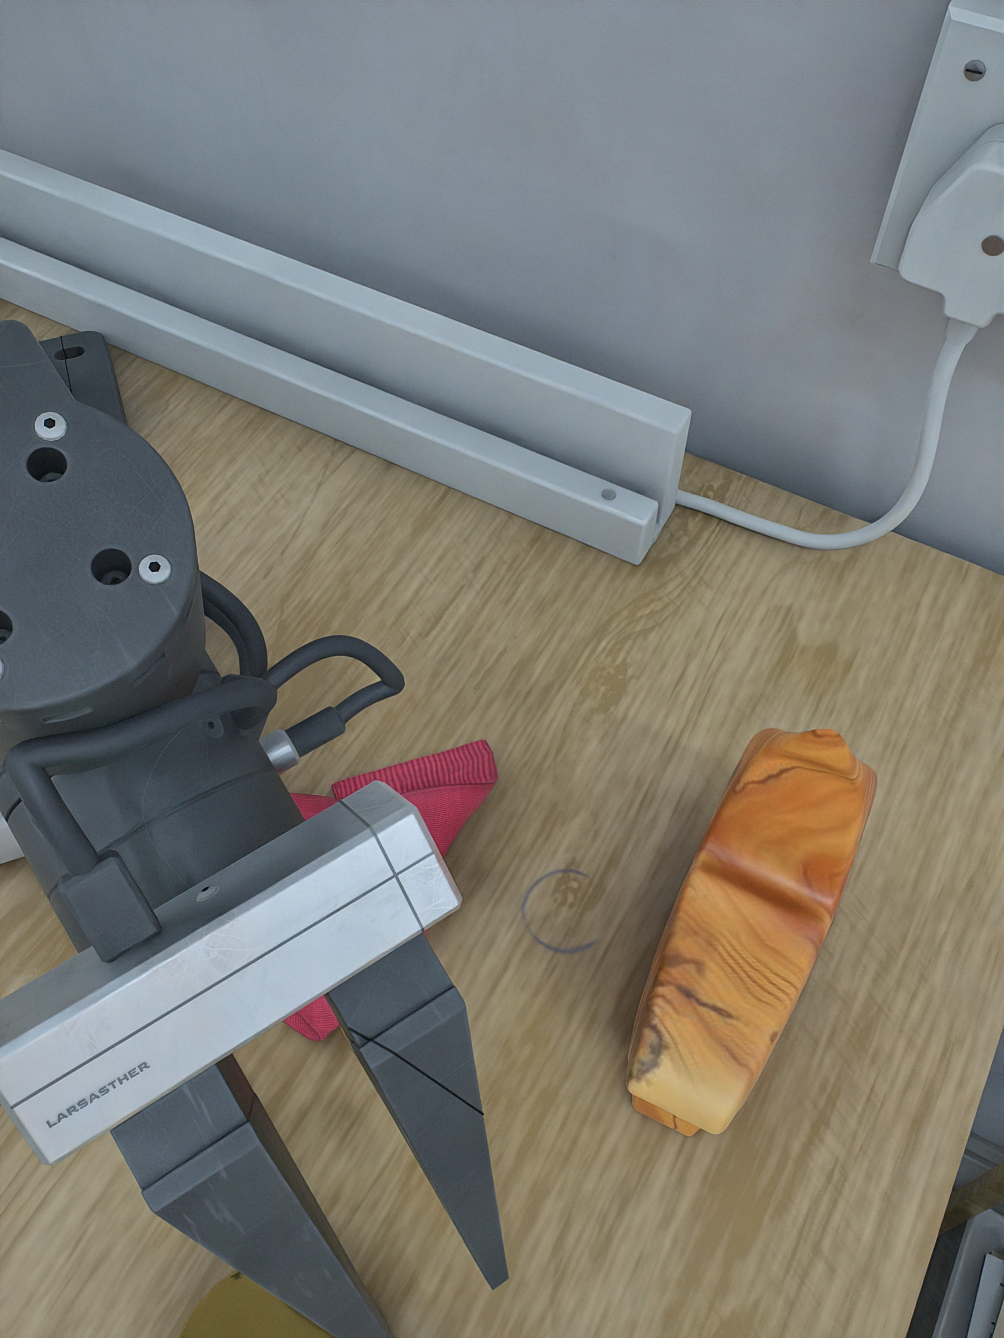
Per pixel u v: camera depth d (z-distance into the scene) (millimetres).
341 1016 270
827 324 471
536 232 508
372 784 252
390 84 487
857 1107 384
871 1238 363
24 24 566
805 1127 380
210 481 530
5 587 208
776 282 468
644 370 537
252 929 224
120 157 603
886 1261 359
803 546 502
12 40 578
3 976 405
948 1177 372
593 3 419
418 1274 356
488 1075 389
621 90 438
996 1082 887
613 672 476
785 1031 397
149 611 213
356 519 519
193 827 272
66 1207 366
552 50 440
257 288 527
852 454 514
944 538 524
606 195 476
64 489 215
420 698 468
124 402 557
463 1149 283
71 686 206
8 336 221
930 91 351
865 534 478
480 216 516
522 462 500
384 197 536
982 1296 837
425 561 506
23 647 206
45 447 217
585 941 414
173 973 219
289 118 528
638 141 451
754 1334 348
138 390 562
